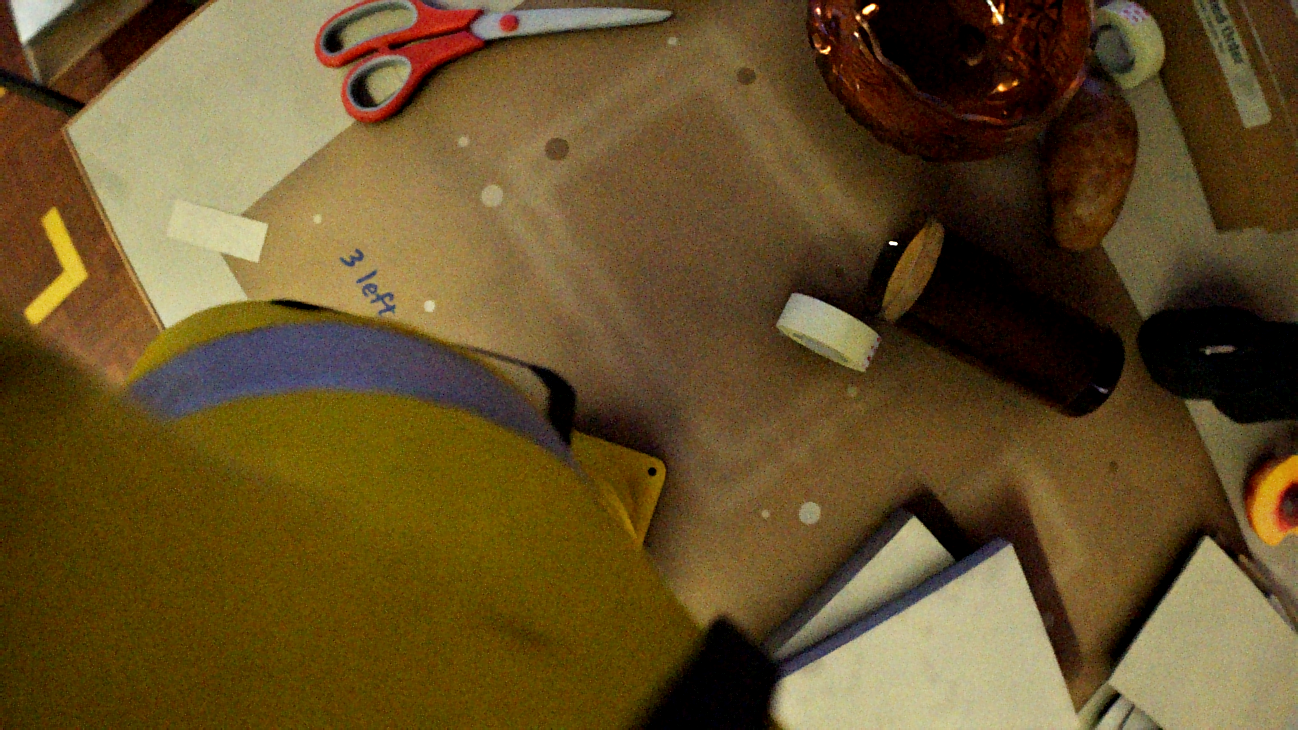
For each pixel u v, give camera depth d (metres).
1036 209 0.430
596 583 0.052
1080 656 0.443
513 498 0.057
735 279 0.423
